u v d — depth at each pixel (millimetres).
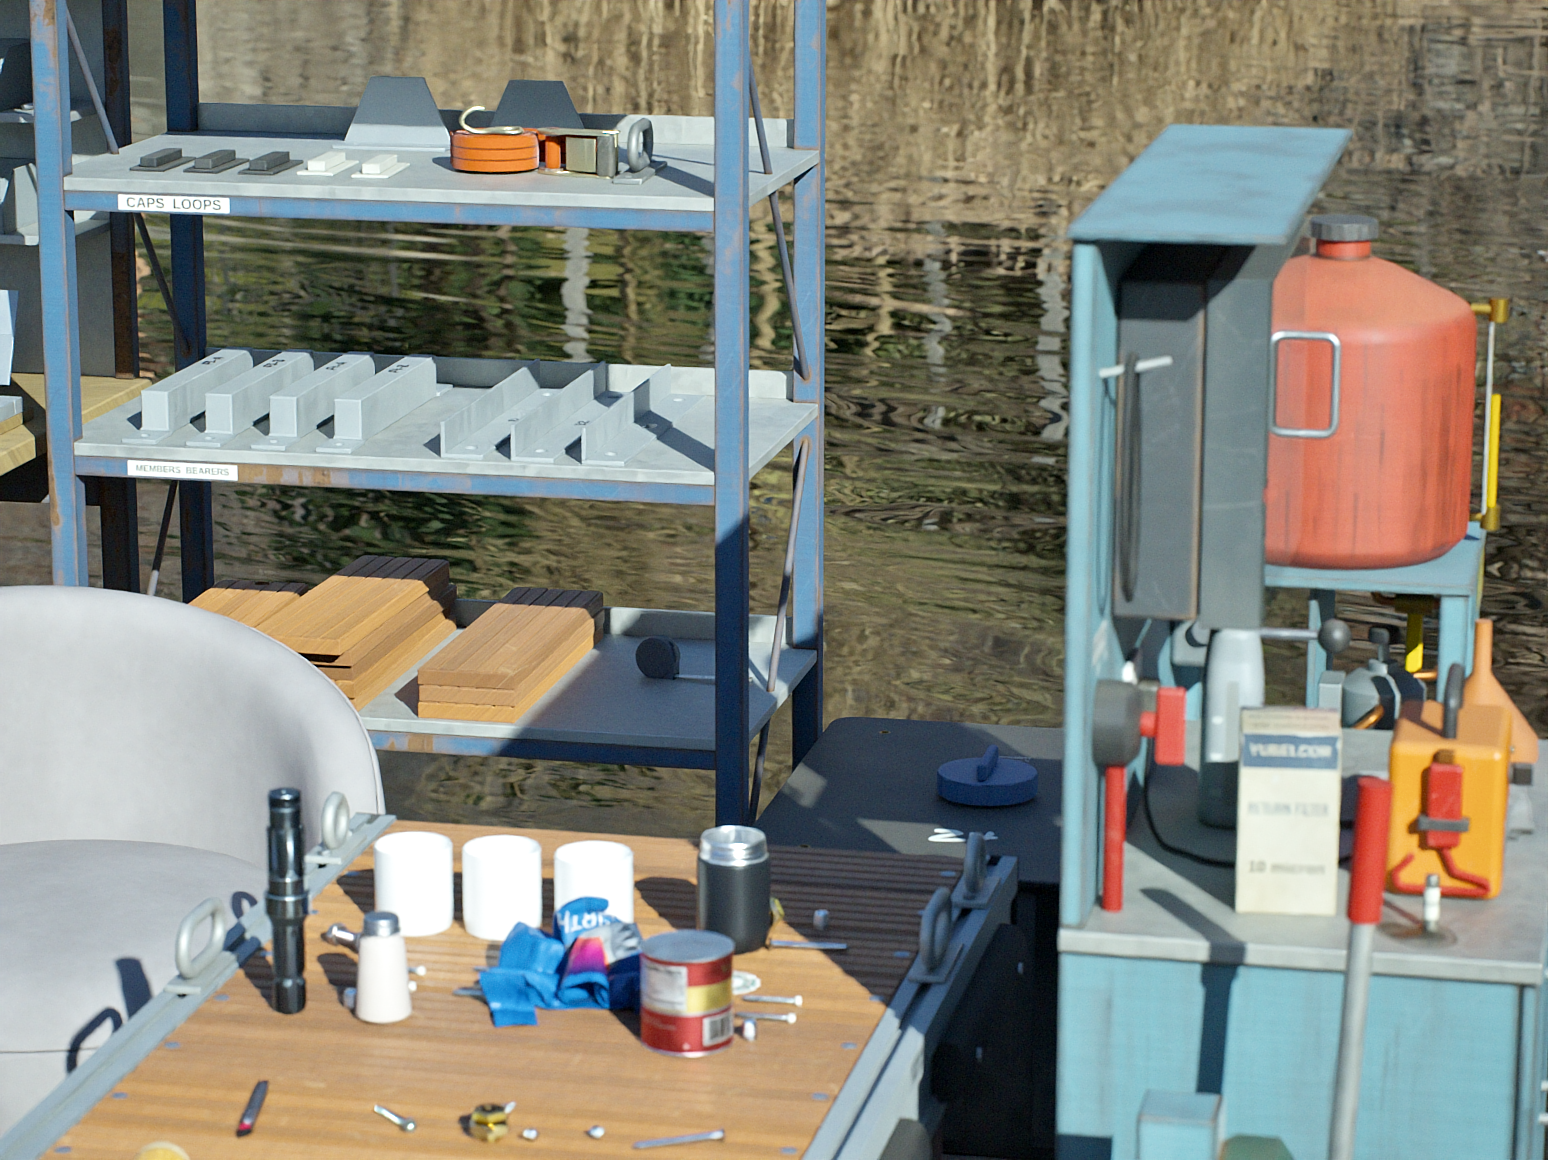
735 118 5361
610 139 5562
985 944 4478
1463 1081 3703
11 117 5965
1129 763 3755
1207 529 3778
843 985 4252
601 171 5577
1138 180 3896
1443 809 3798
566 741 5616
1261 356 3730
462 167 5621
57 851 5367
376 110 5907
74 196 5589
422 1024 4134
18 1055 4881
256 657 5417
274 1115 3885
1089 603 3678
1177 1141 3505
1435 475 4436
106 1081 3971
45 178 5590
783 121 5896
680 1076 3988
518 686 5657
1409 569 4455
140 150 5864
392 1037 4104
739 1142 3817
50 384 5657
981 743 5914
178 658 5465
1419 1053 3706
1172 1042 3755
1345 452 4397
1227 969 3728
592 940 4186
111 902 5143
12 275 6213
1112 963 3750
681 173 5631
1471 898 3834
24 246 6198
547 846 4728
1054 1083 5368
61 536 5706
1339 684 4524
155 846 5421
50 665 5485
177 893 5194
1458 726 3866
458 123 6003
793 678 5884
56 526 5704
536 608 5988
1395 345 4375
